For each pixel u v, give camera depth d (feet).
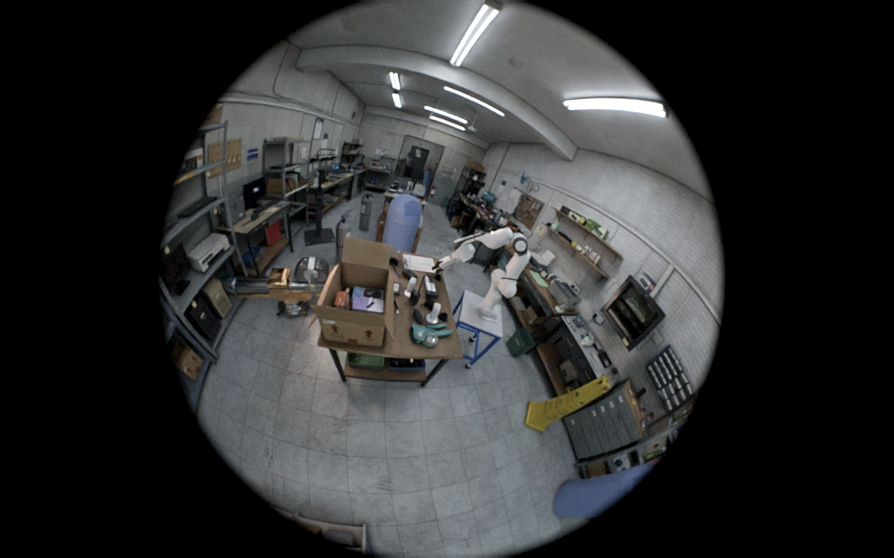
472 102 7.080
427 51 2.886
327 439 2.331
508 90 4.372
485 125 10.644
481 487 2.260
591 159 5.416
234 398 1.533
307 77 2.939
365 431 2.899
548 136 5.801
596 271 5.561
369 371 3.685
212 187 1.640
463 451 3.124
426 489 2.073
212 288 1.964
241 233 2.853
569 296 5.422
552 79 2.407
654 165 2.194
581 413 3.636
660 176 2.195
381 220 8.050
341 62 2.584
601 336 4.816
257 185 3.669
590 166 5.563
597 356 4.131
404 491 1.915
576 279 6.543
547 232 8.587
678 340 1.647
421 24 1.384
